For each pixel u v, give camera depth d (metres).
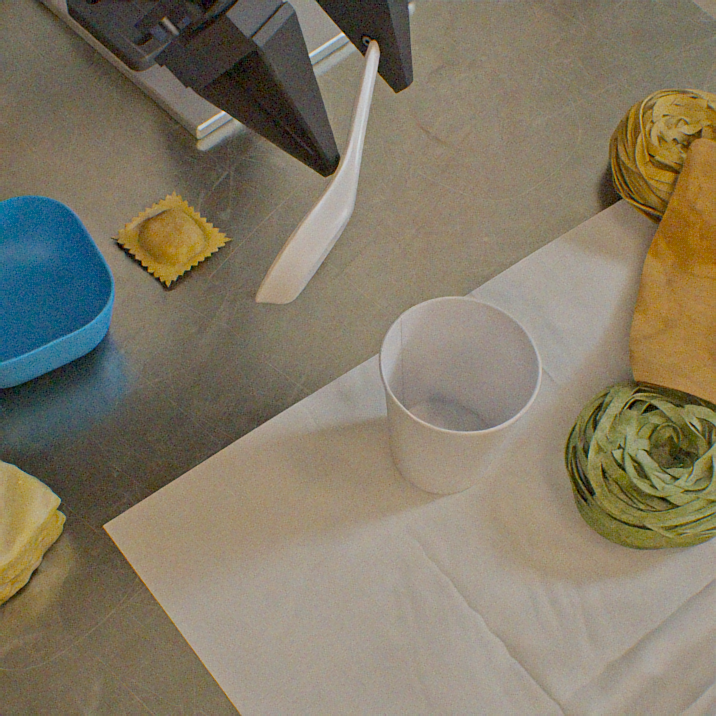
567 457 0.737
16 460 0.738
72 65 0.889
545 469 0.751
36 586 0.701
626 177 0.831
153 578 0.706
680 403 0.734
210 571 0.710
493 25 0.928
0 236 0.787
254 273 0.810
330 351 0.785
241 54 0.579
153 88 0.867
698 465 0.713
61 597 0.699
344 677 0.684
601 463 0.713
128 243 0.811
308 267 0.616
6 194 0.831
